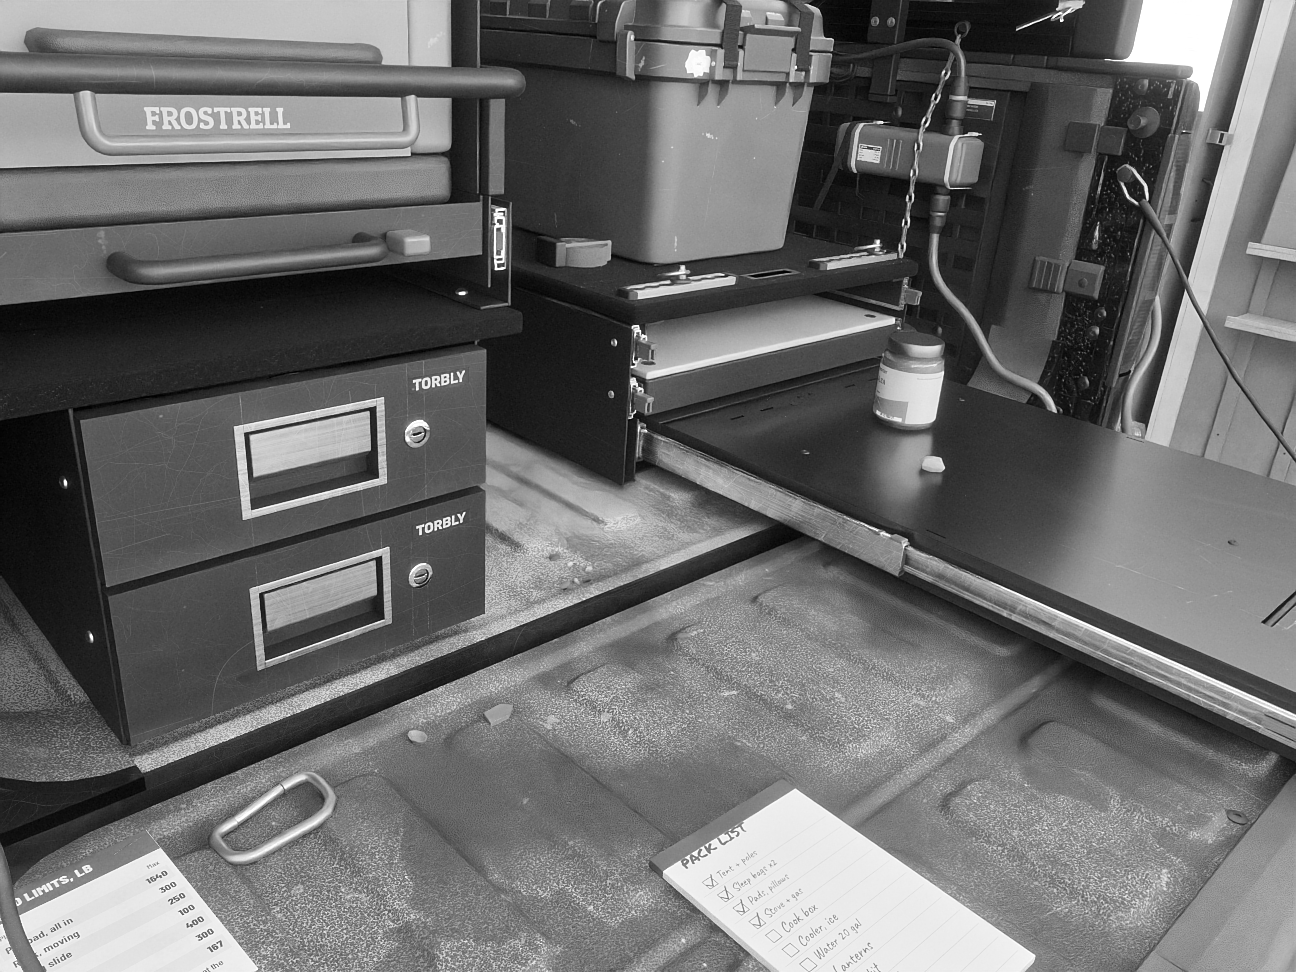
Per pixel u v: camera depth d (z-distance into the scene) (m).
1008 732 0.910
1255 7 3.175
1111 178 1.529
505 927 0.670
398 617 0.932
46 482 0.793
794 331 1.519
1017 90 1.621
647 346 1.245
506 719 0.870
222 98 0.740
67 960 0.625
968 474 1.224
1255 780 0.870
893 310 1.666
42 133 0.672
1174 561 1.043
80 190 0.698
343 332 0.827
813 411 1.398
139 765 0.789
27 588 0.945
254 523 0.803
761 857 0.734
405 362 0.851
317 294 0.934
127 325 0.807
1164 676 0.910
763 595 1.093
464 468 0.927
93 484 0.710
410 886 0.697
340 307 0.896
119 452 0.715
